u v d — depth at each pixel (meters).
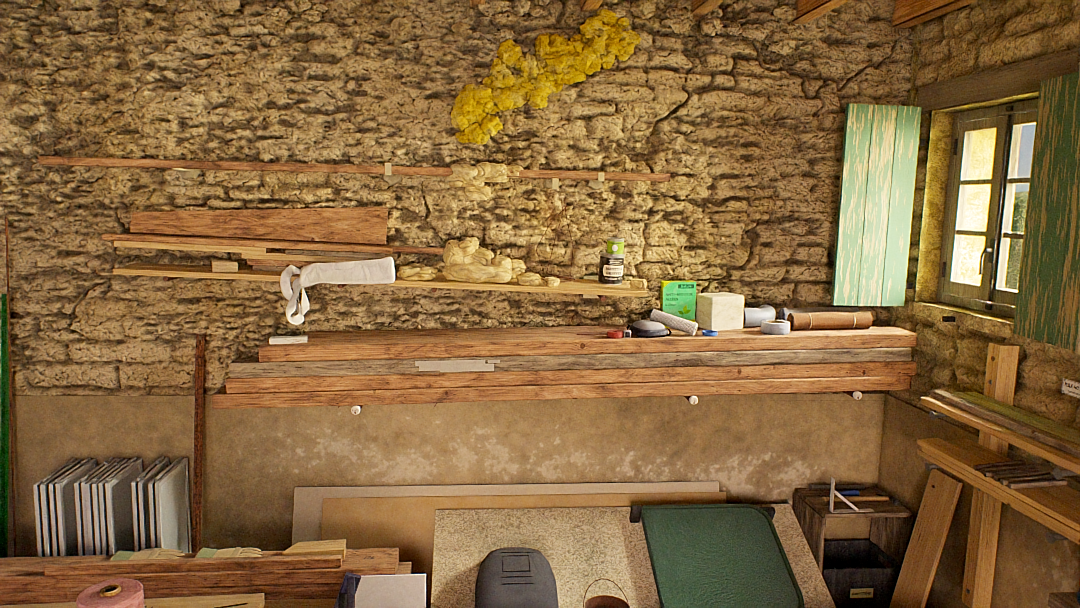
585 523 3.390
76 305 3.244
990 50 2.931
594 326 3.395
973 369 3.021
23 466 3.265
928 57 3.339
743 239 3.499
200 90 3.150
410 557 3.364
